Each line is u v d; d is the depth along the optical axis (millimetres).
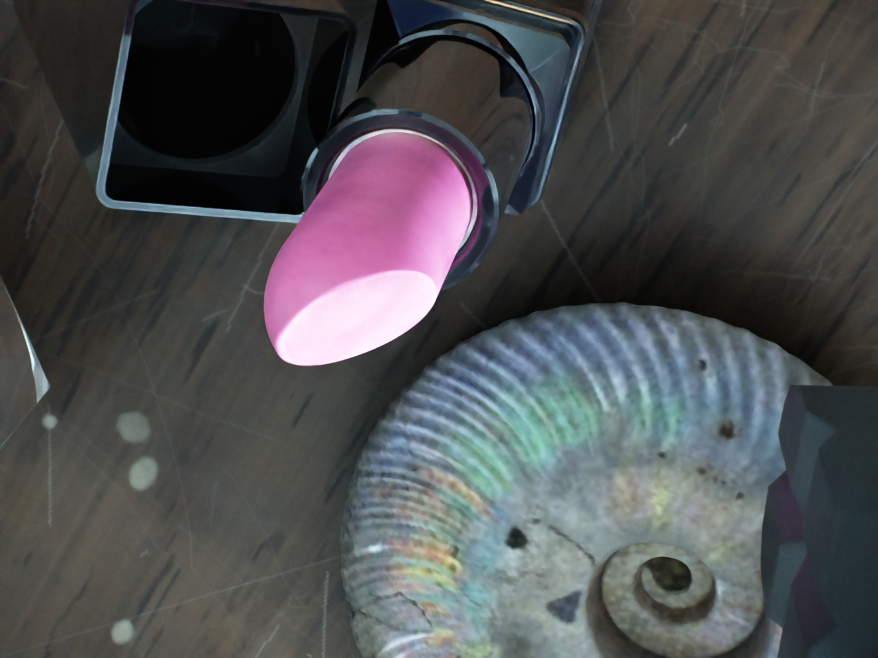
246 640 255
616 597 226
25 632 260
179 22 222
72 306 240
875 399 126
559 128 194
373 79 173
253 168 187
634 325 214
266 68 195
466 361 222
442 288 164
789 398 131
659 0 214
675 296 227
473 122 163
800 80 215
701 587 224
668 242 225
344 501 245
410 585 231
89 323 241
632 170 222
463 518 224
